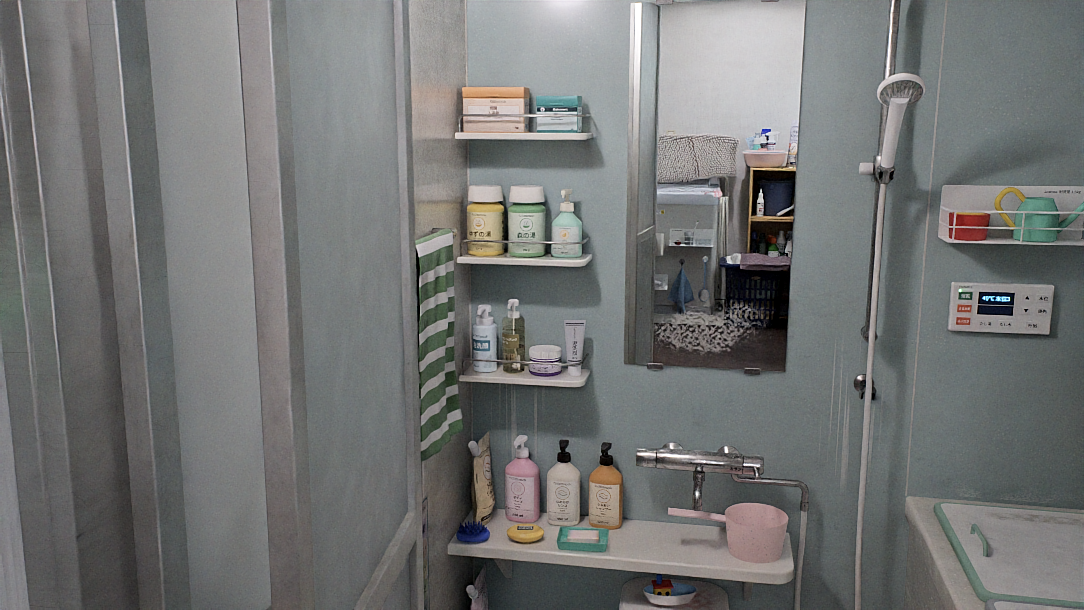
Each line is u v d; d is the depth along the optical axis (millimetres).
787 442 2409
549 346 2442
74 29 669
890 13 2123
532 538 2363
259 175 667
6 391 683
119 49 669
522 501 2482
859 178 2257
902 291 2287
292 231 692
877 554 2420
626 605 2365
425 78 2072
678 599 2355
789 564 2275
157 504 734
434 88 2137
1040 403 2277
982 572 1943
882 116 2166
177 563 760
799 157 2273
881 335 2315
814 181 2277
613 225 2387
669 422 2457
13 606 717
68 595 701
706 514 2318
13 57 628
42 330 663
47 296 657
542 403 2512
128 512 750
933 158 2217
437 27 2142
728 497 2465
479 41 2363
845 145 2248
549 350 2400
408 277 1071
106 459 720
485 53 2366
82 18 677
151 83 700
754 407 2408
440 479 2298
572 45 2323
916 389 2324
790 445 2409
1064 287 2219
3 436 690
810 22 2212
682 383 2431
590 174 2374
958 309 2251
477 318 2423
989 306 2239
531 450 2543
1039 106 2157
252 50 651
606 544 2326
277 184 667
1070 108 2146
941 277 2264
